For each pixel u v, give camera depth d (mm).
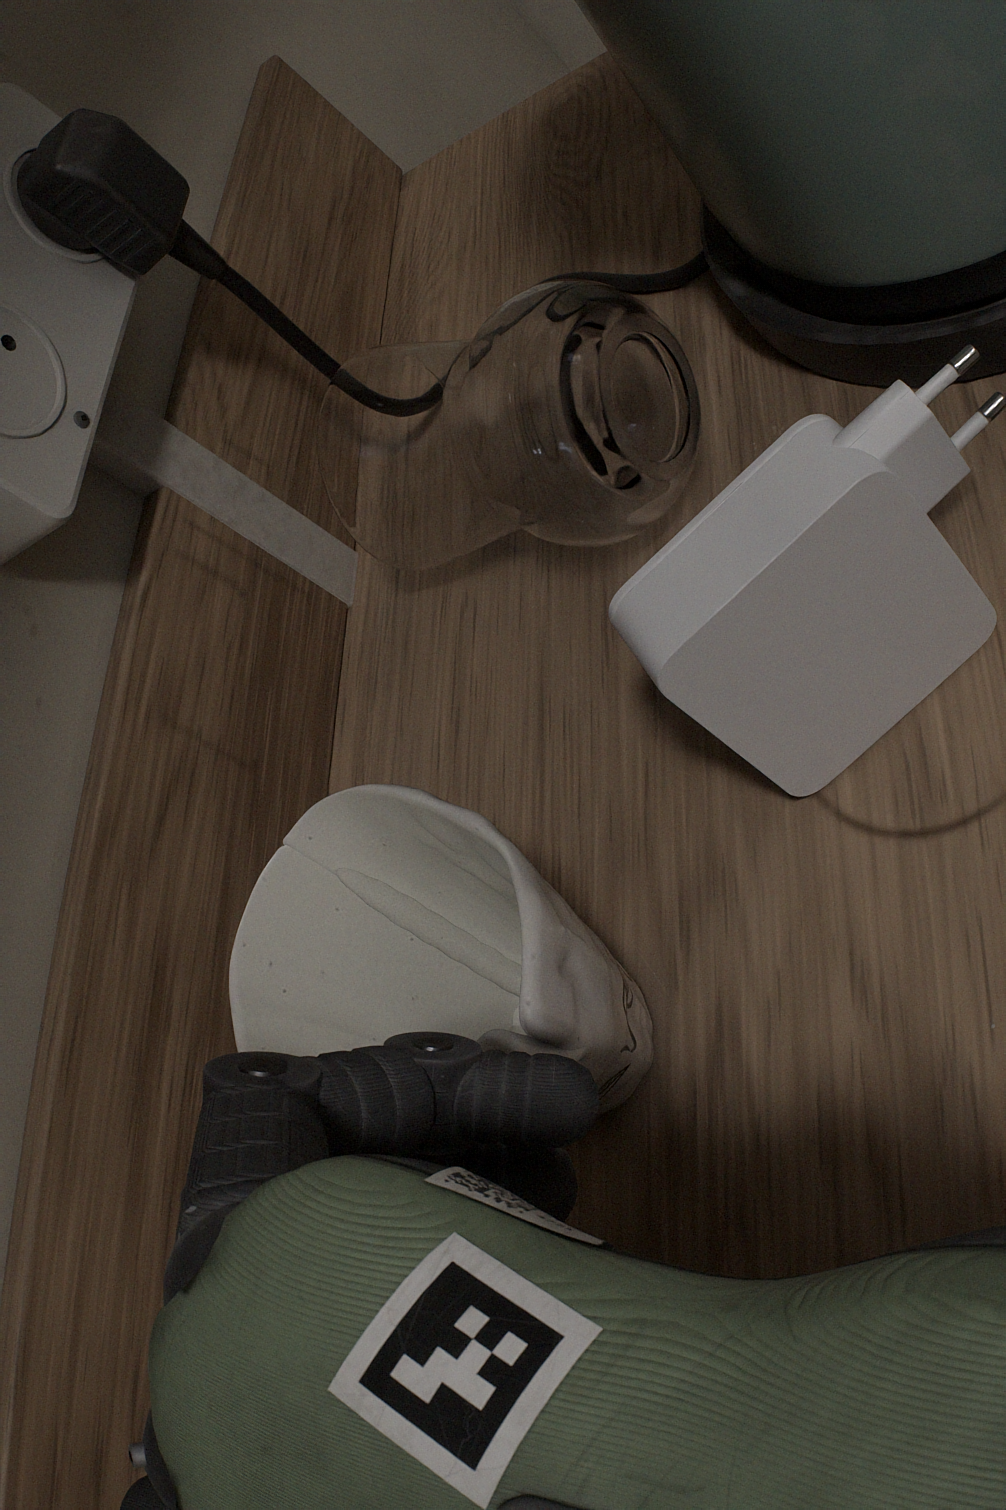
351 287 539
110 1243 323
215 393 451
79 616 391
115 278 382
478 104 723
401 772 424
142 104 478
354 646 468
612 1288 96
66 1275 309
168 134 487
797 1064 295
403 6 685
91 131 351
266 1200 112
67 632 386
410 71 667
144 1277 327
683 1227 295
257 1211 111
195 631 413
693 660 272
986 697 301
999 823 287
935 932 286
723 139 310
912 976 285
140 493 423
